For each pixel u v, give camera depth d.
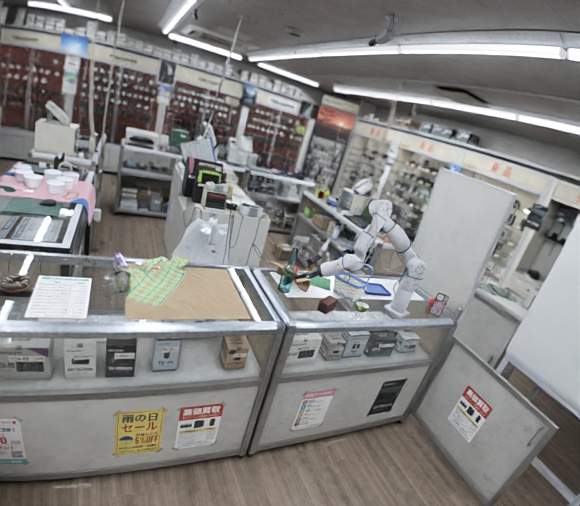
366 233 1.737
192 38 5.110
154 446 1.592
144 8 3.652
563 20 1.234
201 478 1.730
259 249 3.113
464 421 2.120
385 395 2.241
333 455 2.106
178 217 3.449
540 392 3.461
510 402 1.868
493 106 3.380
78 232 2.361
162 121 6.044
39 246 1.562
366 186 4.203
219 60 6.358
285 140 7.606
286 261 4.739
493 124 4.509
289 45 3.793
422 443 2.394
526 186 3.989
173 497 1.593
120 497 1.506
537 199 4.250
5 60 4.645
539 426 1.702
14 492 1.324
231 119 6.932
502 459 1.859
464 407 2.133
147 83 6.008
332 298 1.847
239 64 6.537
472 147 4.655
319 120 7.214
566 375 2.065
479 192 2.052
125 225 4.290
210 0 2.735
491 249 1.987
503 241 4.644
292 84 7.136
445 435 2.235
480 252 2.052
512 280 4.089
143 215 4.723
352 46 2.863
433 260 2.378
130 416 1.449
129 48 5.282
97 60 5.185
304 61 4.572
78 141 3.597
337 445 2.187
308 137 7.344
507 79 2.377
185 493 1.630
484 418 1.999
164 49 5.527
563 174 3.587
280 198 5.406
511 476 1.785
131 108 6.087
